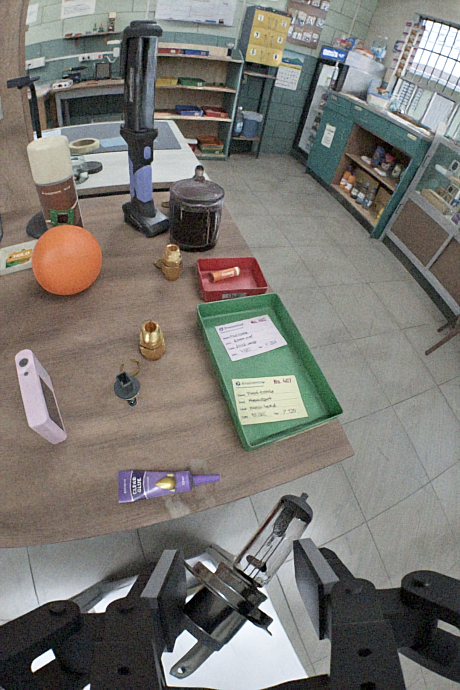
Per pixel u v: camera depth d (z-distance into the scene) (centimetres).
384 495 101.9
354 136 205.8
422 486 106.1
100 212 51.3
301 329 144.3
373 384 132.7
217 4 146.5
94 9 118.8
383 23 161.1
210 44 181.3
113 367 33.3
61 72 158.7
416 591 5.0
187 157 73.6
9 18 16.4
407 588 5.3
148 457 28.3
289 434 29.4
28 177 44.6
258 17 151.6
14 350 31.7
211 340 38.0
